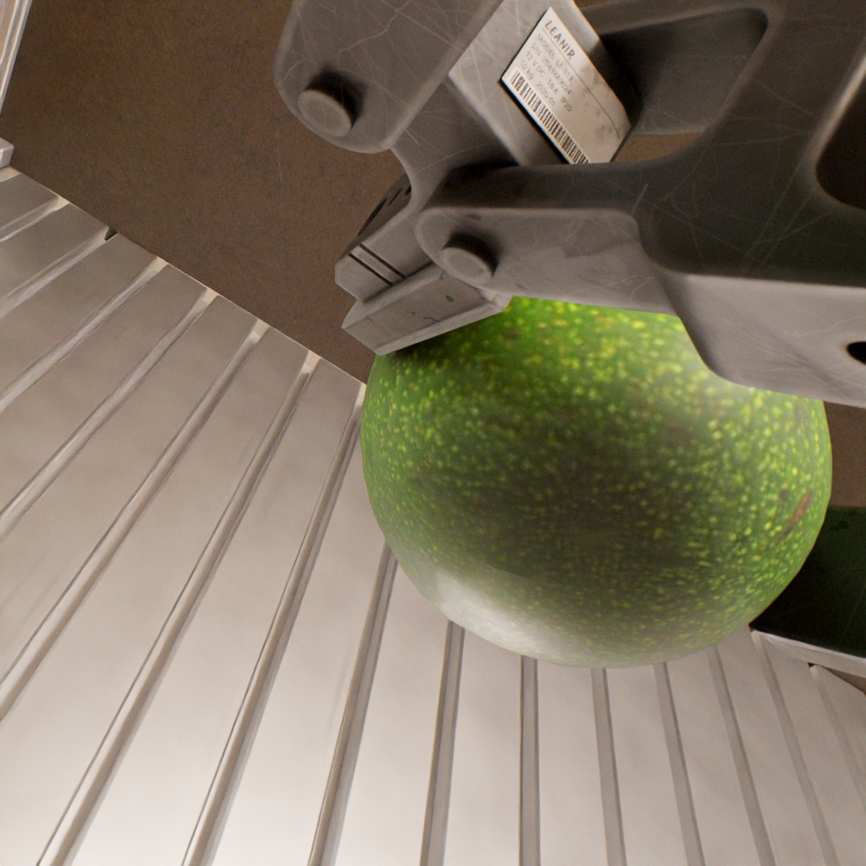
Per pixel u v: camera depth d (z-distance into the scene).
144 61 0.531
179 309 0.553
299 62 0.060
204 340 0.537
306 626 0.384
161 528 0.393
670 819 0.387
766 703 0.491
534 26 0.062
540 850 0.343
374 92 0.058
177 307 0.554
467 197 0.064
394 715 0.365
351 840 0.311
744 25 0.057
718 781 0.421
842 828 0.434
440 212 0.066
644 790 0.394
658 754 0.418
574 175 0.057
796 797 0.437
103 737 0.301
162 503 0.406
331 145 0.511
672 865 0.367
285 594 0.410
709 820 0.397
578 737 0.403
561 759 0.387
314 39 0.057
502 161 0.064
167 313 0.543
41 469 0.390
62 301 0.503
